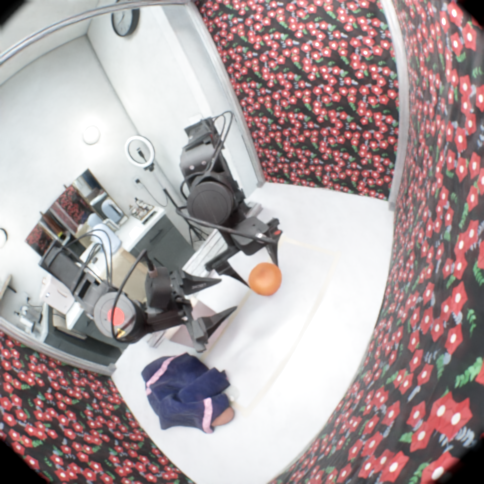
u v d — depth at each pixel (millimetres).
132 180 1387
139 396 391
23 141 508
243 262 675
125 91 915
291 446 210
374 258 489
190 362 401
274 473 150
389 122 391
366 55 267
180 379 359
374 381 184
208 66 632
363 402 162
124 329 169
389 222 546
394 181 504
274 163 860
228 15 331
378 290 419
